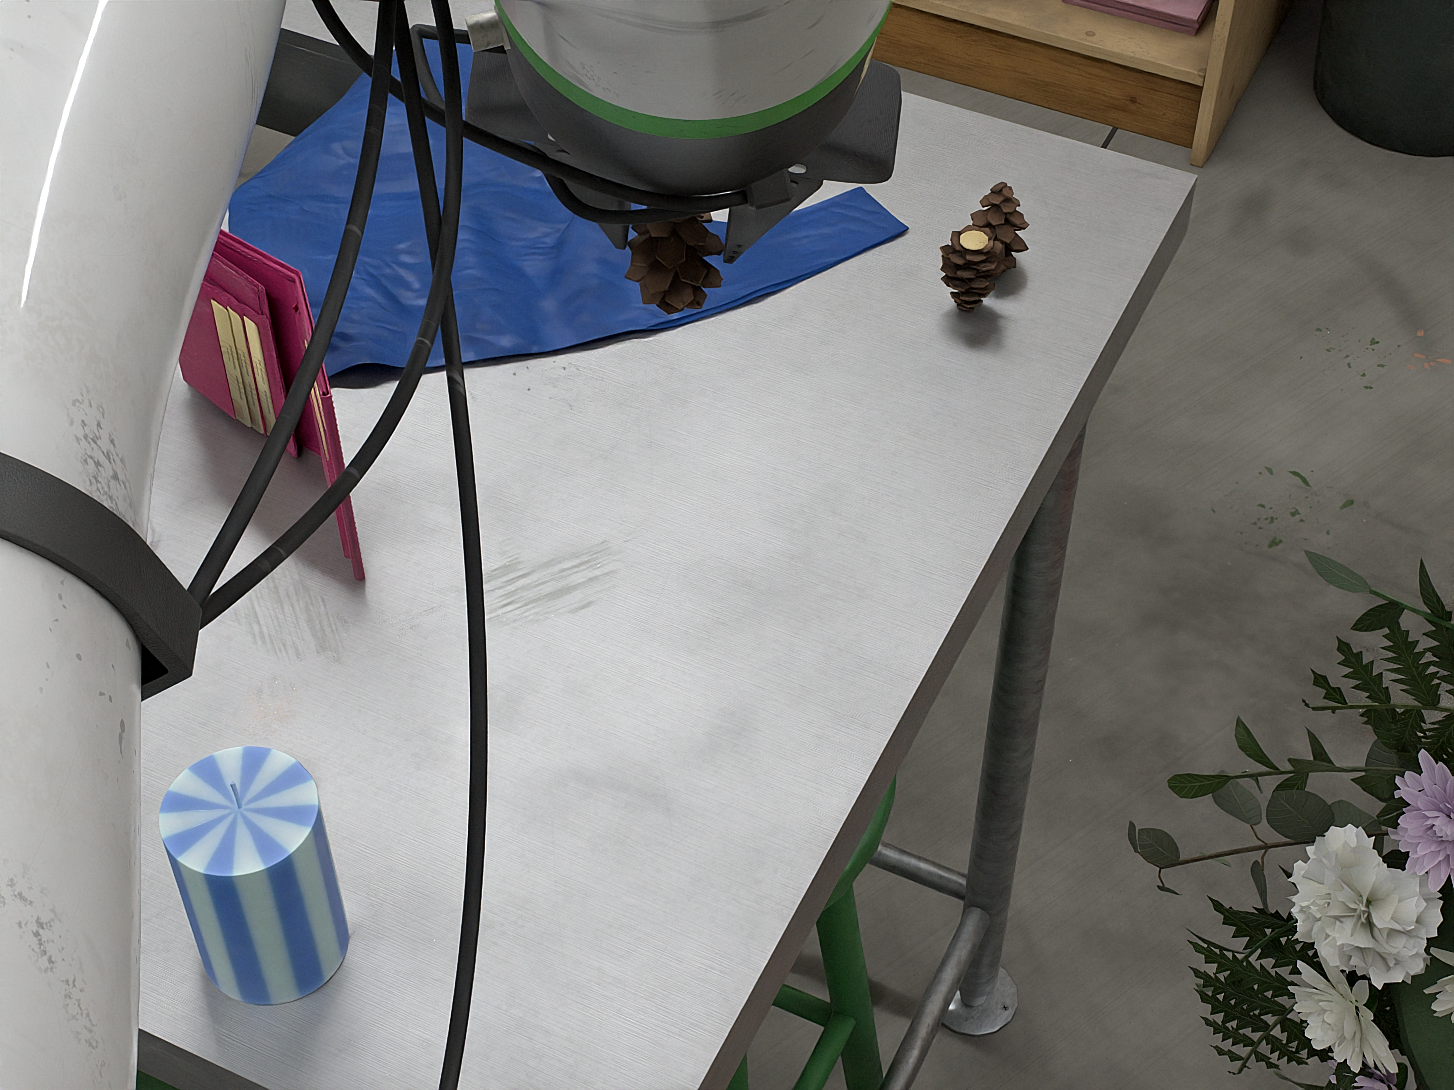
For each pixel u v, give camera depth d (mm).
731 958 997
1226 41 2644
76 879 335
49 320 369
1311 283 2639
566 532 1168
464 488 521
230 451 1209
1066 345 1258
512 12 534
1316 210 2727
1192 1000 2006
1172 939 2048
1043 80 2837
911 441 1210
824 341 1262
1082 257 1308
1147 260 1306
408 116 516
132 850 357
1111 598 2319
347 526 1115
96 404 374
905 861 1903
